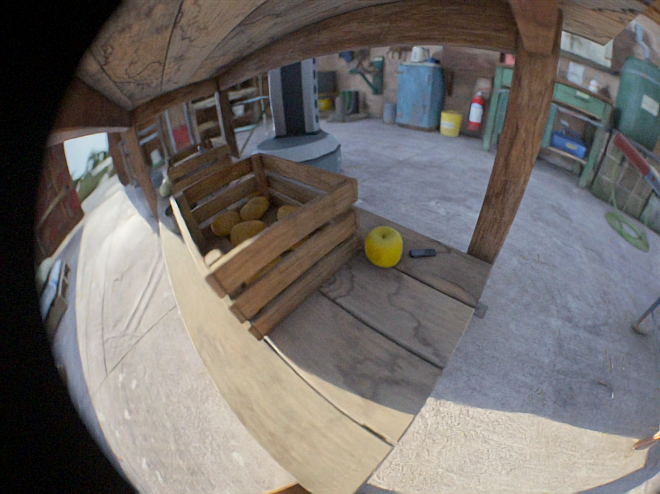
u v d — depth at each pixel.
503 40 0.230
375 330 0.345
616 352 0.444
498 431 0.345
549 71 0.214
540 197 1.260
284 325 0.323
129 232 0.756
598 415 0.304
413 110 2.230
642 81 0.657
